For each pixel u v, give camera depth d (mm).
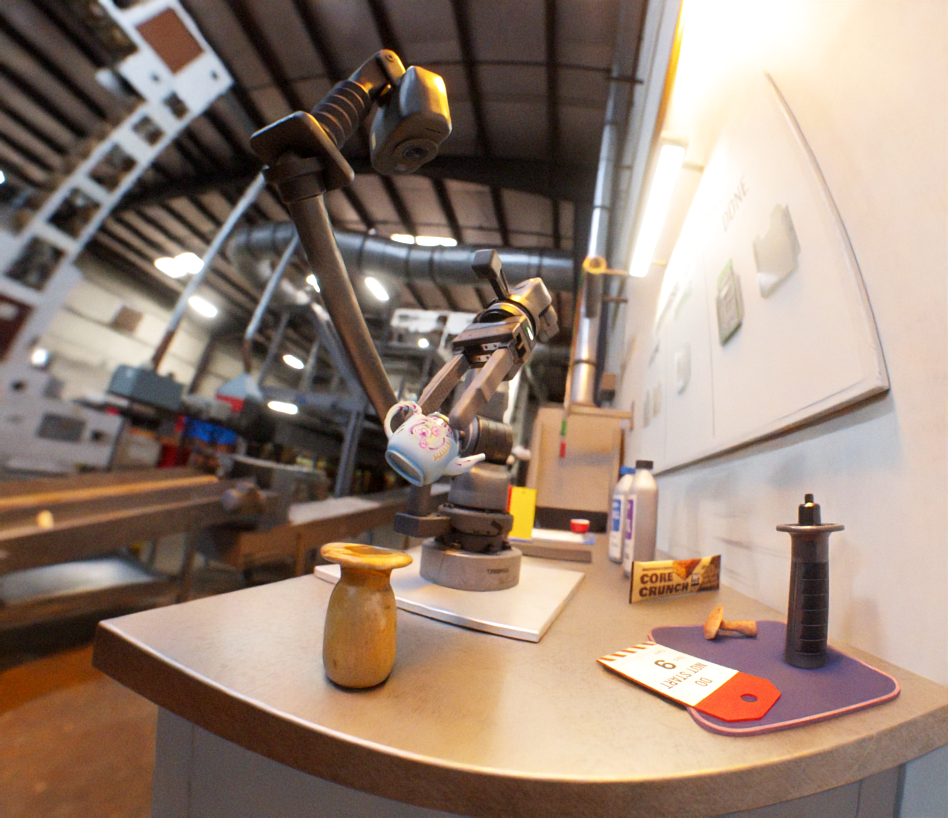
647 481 649
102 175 4749
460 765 109
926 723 122
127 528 713
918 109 204
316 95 4741
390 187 7385
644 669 224
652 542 602
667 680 206
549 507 1906
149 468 3137
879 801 124
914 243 233
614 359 3487
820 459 358
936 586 180
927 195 212
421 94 198
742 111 606
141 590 710
